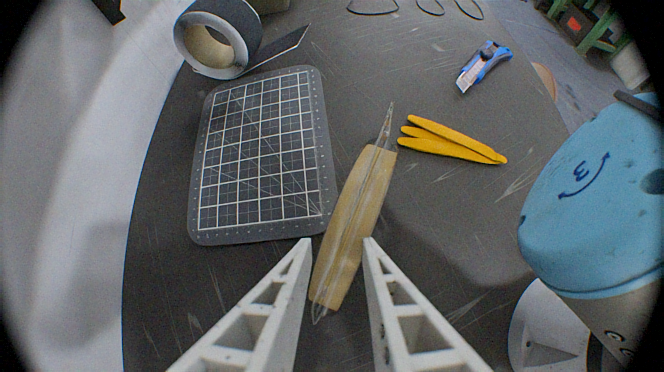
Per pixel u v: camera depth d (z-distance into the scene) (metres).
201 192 0.243
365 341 0.180
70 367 0.127
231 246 0.222
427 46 0.286
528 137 0.223
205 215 0.233
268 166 0.242
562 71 1.203
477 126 0.234
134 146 0.275
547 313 0.129
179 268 0.220
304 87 0.274
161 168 0.267
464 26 0.301
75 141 0.174
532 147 0.218
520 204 0.200
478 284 0.182
